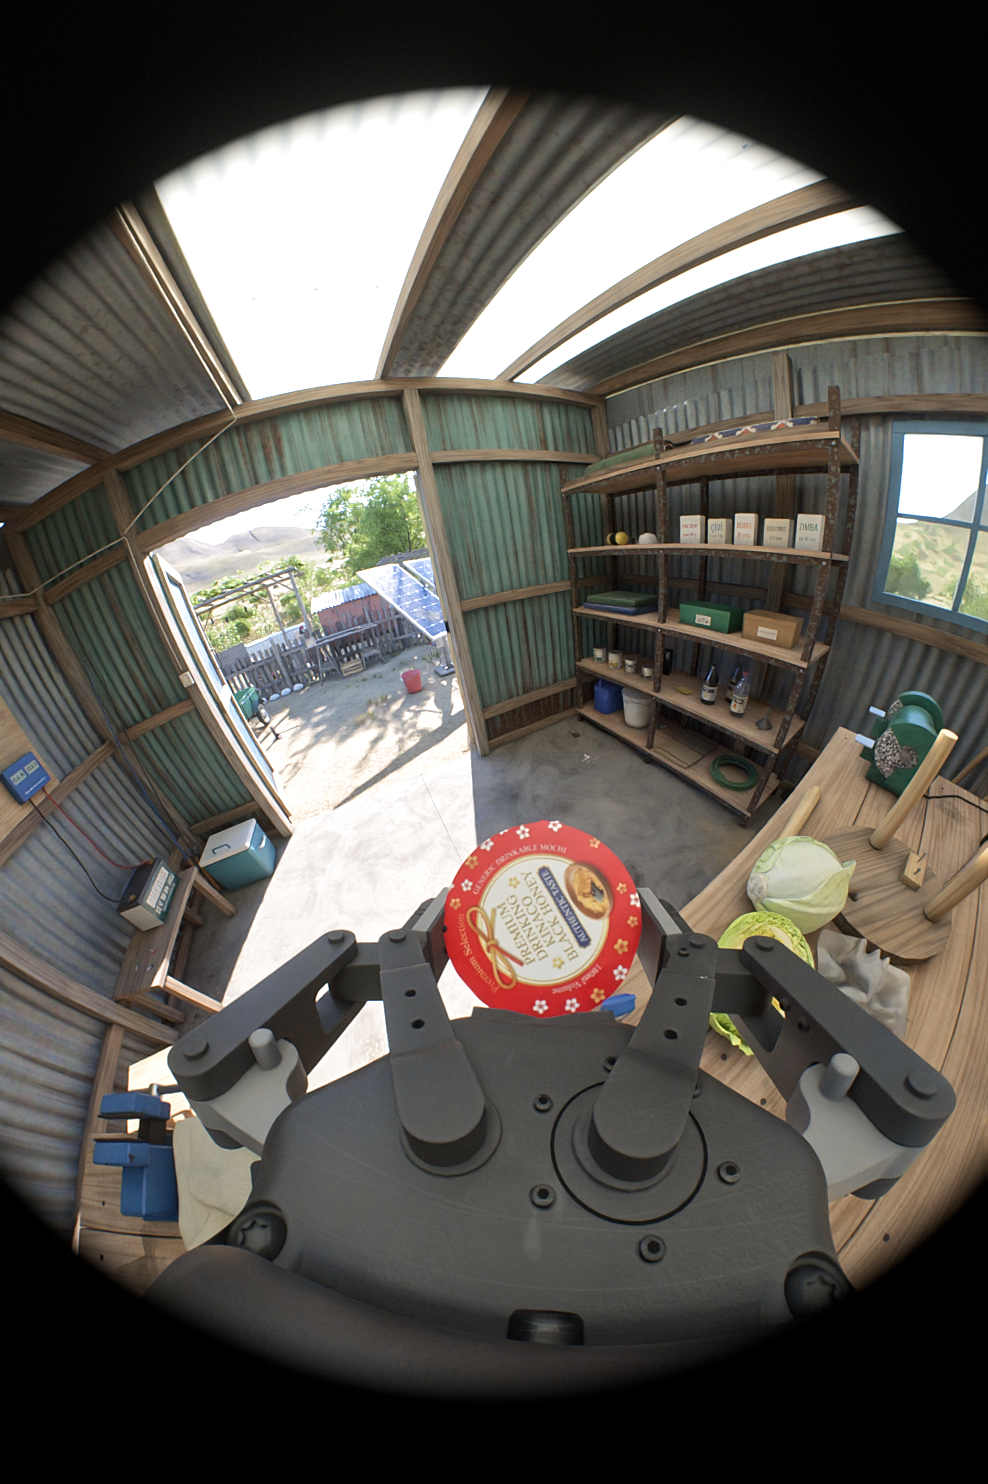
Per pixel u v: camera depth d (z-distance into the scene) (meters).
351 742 3.085
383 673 5.017
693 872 1.313
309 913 1.451
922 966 0.198
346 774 2.586
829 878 0.279
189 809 1.637
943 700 0.640
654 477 1.324
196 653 1.392
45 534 0.598
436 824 1.922
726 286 0.381
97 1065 0.401
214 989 1.047
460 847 1.736
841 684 1.088
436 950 0.090
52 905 0.568
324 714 3.945
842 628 0.996
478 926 0.098
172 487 0.898
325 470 1.177
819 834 0.466
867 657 0.924
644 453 1.199
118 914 0.890
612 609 1.849
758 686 1.498
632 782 1.931
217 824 1.733
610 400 1.463
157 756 1.415
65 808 0.786
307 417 1.045
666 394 1.150
